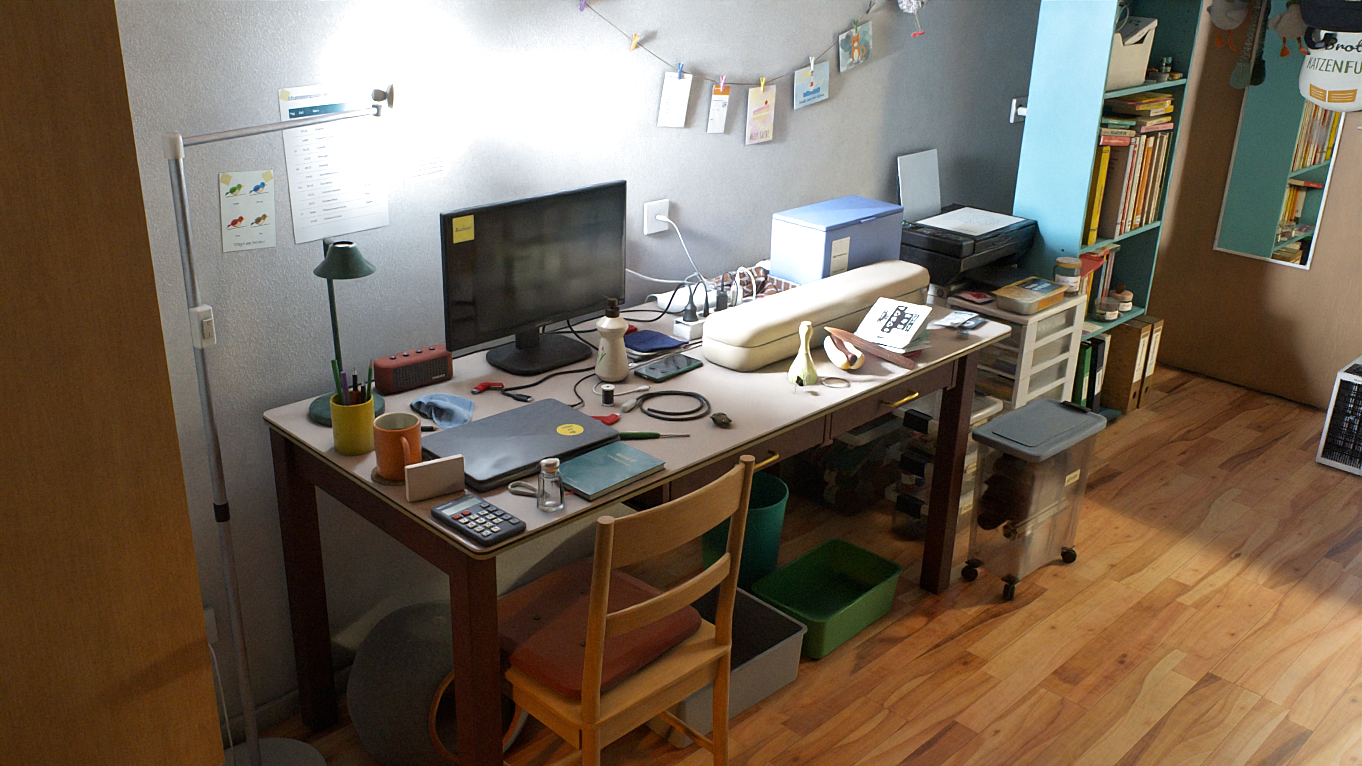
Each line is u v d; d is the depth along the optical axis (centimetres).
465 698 202.2
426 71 225.4
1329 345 431.5
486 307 246.4
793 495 364.8
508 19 250.8
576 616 215.7
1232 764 254.8
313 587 244.2
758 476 319.4
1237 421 427.6
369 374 214.6
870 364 265.0
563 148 271.5
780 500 314.8
